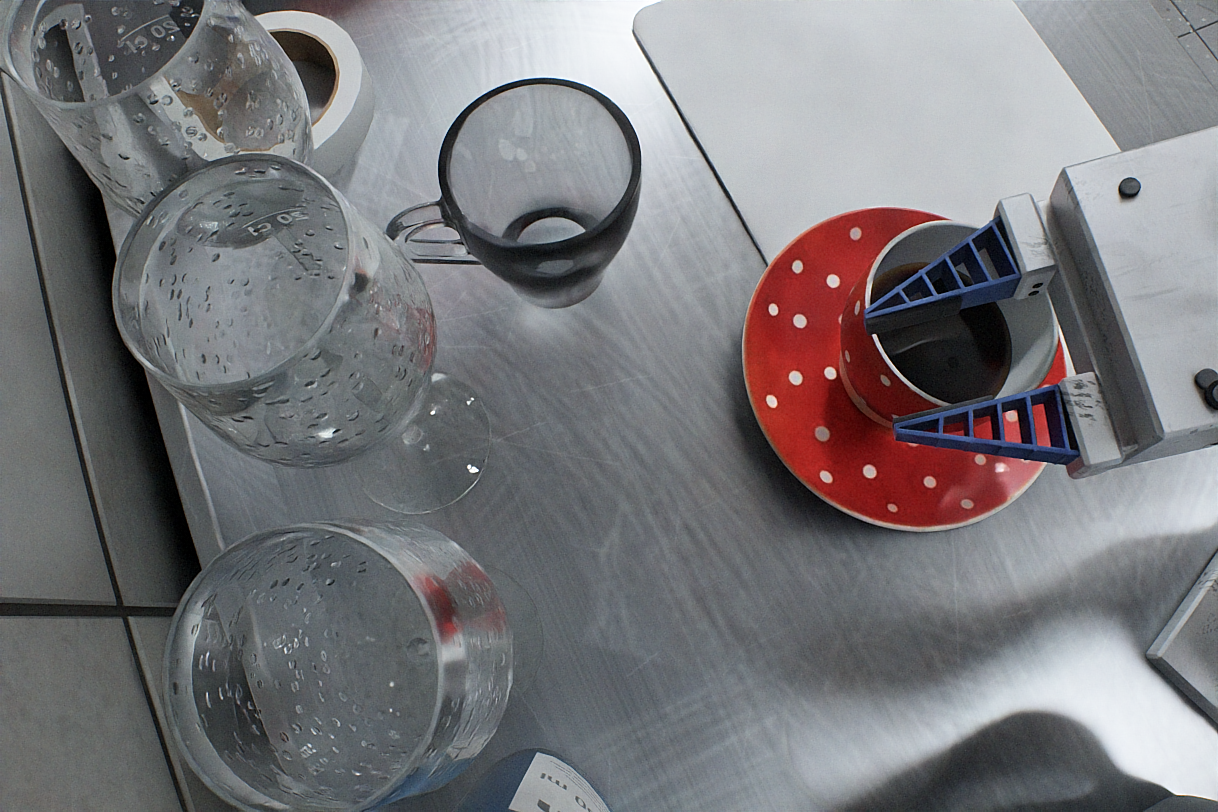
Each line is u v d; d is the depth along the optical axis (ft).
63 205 1.012
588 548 1.130
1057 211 0.749
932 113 1.287
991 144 1.271
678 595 1.111
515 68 1.334
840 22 1.337
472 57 1.342
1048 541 1.117
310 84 1.337
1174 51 1.332
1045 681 1.067
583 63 1.334
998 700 1.063
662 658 1.090
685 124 1.299
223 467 0.971
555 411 1.180
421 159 1.292
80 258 1.007
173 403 0.920
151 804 0.693
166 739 0.768
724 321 1.210
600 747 1.061
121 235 0.980
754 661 1.086
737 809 1.037
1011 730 1.052
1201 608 1.051
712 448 1.162
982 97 1.295
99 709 0.682
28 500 0.709
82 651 0.695
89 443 0.858
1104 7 1.358
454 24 1.362
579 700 1.078
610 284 1.229
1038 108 1.289
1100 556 1.109
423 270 1.241
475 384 1.193
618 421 1.175
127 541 0.856
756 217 1.241
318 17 1.277
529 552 1.130
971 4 1.346
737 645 1.092
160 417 0.916
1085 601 1.093
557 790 0.842
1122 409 0.694
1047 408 0.758
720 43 1.327
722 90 1.302
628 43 1.343
